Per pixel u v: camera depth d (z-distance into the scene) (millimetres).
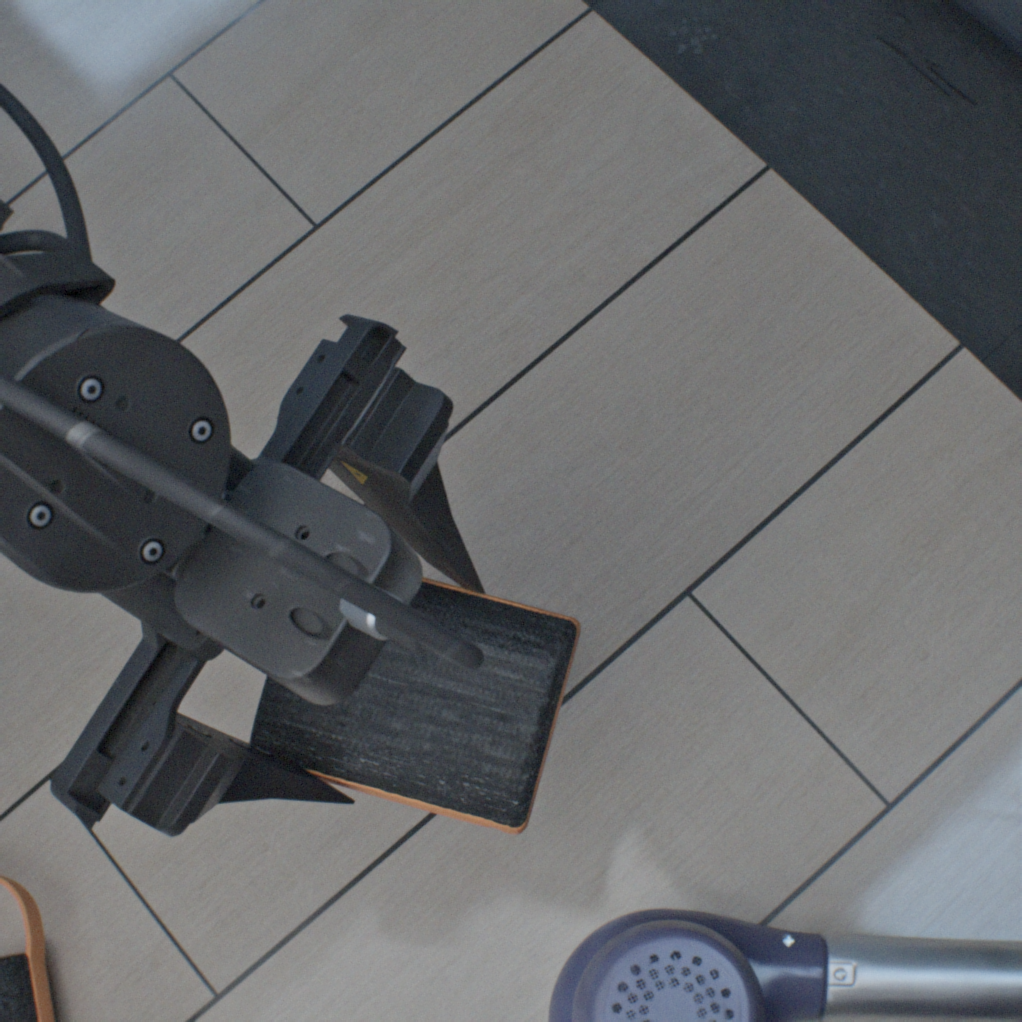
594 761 730
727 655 737
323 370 513
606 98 832
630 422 777
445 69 849
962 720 715
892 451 757
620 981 608
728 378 777
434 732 541
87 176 856
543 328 797
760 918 700
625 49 840
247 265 827
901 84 1837
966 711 716
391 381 511
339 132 845
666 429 773
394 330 517
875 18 1868
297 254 826
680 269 798
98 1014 720
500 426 784
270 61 864
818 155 1821
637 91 831
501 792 537
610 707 736
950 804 704
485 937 711
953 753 711
